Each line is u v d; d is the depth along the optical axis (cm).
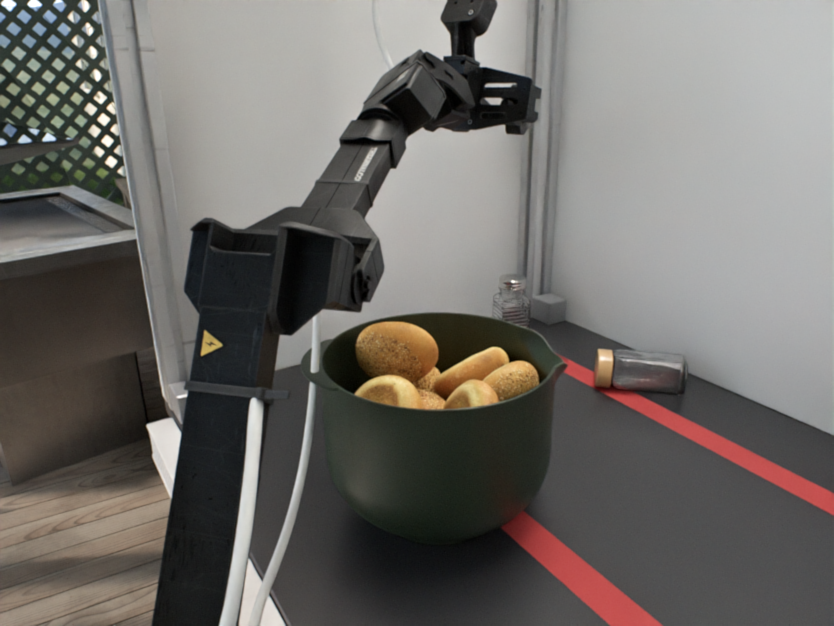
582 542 56.9
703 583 52.2
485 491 50.6
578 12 91.1
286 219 45.8
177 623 34.5
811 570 53.3
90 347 189.6
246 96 77.3
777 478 65.0
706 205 80.0
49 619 157.7
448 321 66.2
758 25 70.5
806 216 70.1
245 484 31.1
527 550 56.0
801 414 74.9
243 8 74.3
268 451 71.1
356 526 59.3
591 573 53.4
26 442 208.1
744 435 72.5
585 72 92.1
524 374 56.9
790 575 52.8
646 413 77.3
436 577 53.3
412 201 93.3
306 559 55.5
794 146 69.7
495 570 53.9
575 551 55.9
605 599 50.8
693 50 77.5
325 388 51.3
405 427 48.4
